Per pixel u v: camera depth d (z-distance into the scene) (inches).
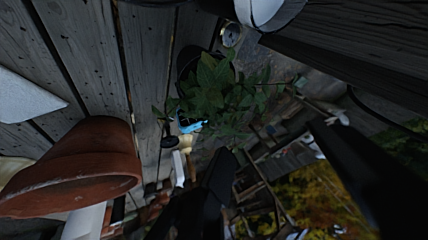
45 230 100.95
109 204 25.73
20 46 5.14
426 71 4.02
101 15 5.39
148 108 10.41
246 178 141.41
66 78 6.73
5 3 4.29
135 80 8.16
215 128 83.92
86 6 5.04
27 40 5.10
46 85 6.48
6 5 4.33
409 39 3.57
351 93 7.38
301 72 72.83
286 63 60.32
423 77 4.60
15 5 4.39
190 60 5.25
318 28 5.46
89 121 8.24
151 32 6.55
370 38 4.20
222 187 2.82
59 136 9.05
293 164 210.56
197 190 2.53
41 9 4.67
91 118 8.54
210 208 2.39
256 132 98.35
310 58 8.31
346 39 4.73
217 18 7.31
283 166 226.42
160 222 2.41
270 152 86.55
